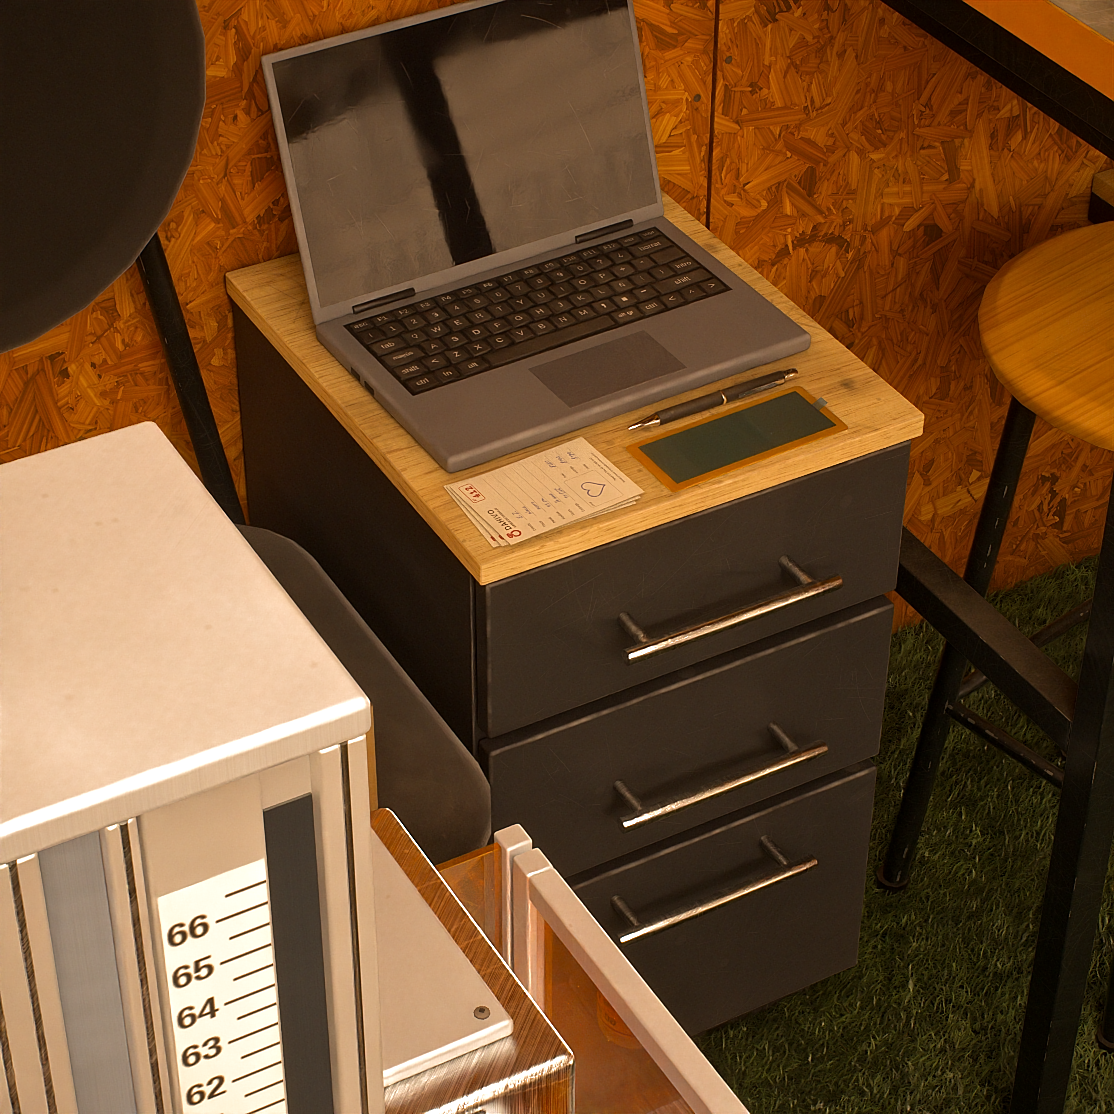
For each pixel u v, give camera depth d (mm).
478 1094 733
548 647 1804
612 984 1008
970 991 2272
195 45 1812
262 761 432
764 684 1939
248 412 2066
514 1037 748
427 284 1953
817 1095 2175
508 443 1810
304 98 1868
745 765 1979
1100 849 1914
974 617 1952
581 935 1027
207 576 462
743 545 1845
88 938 441
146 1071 460
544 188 1981
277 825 448
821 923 2137
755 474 1808
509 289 1954
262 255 2018
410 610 1879
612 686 1858
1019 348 1963
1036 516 2657
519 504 1772
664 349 1894
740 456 1819
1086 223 2458
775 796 2035
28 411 1989
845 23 2180
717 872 2033
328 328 1914
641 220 2030
